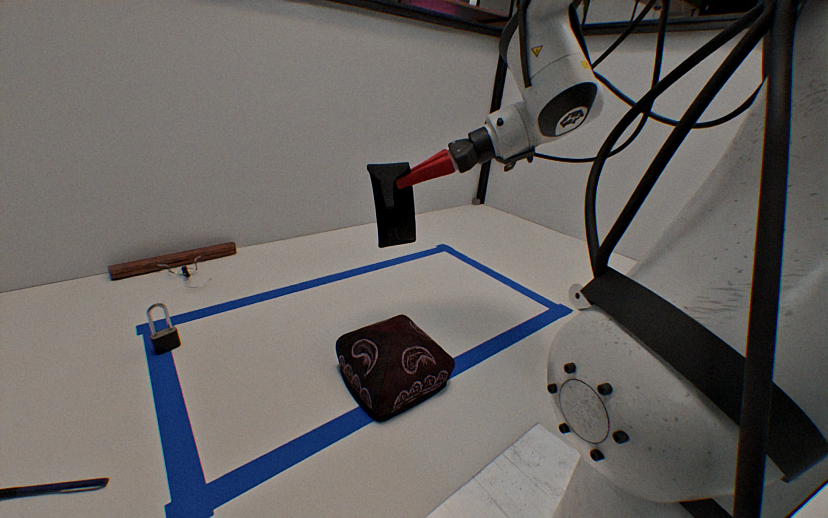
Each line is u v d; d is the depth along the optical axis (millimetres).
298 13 961
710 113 1009
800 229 147
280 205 1138
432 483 495
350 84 1124
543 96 505
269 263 1033
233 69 920
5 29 675
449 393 643
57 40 719
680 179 1098
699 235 178
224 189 1019
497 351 756
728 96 973
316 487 479
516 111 591
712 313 158
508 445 557
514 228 1451
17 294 813
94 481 456
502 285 1016
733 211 168
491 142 612
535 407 629
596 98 558
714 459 146
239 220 1078
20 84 712
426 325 820
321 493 472
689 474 151
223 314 802
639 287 178
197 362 666
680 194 1106
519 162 1526
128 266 900
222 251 1035
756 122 170
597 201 1307
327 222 1268
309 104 1071
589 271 1140
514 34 521
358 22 1066
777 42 144
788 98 133
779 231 121
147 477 475
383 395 550
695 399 148
